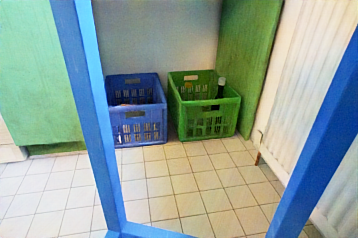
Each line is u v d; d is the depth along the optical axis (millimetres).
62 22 285
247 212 819
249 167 1014
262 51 951
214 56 1491
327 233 603
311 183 328
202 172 986
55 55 768
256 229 764
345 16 502
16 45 731
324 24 560
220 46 1393
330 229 592
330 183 585
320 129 291
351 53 246
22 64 765
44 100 847
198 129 1134
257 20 967
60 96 850
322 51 567
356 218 519
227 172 987
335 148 290
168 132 1235
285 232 398
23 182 926
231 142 1167
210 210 825
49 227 762
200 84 1428
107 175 429
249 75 1076
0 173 967
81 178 948
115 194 470
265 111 1027
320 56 574
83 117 364
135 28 1310
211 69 1392
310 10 600
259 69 986
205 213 815
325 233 610
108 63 1392
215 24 1379
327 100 284
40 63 773
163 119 1057
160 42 1379
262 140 887
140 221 784
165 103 1014
